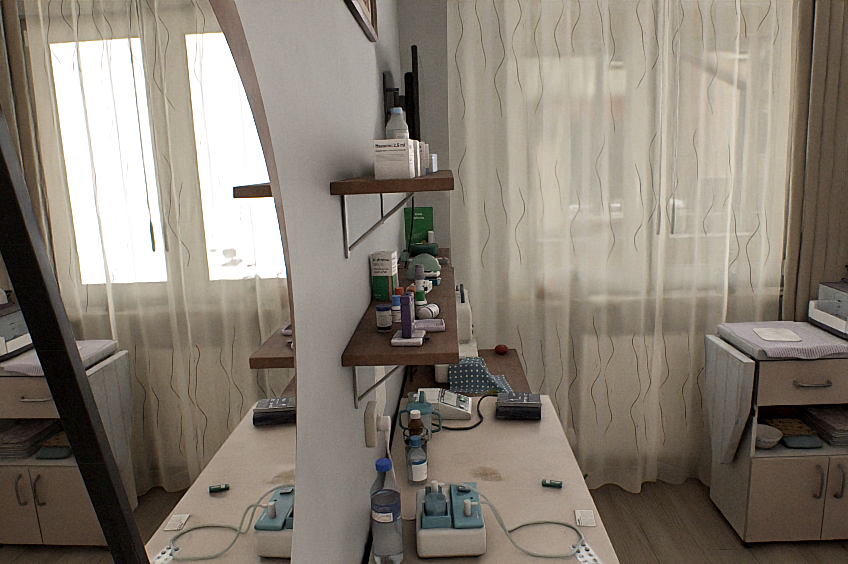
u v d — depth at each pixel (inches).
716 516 104.89
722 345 96.38
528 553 48.39
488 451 65.82
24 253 9.81
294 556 29.54
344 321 45.41
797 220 100.82
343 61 48.37
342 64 47.86
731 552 95.12
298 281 32.15
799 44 96.61
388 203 80.77
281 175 29.48
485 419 73.99
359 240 46.41
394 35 98.60
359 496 49.65
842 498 92.05
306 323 33.62
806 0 95.04
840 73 95.08
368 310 56.42
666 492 113.25
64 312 10.55
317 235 37.09
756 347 88.89
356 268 51.93
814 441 93.87
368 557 53.39
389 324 48.94
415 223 101.00
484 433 70.20
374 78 69.13
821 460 91.01
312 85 36.87
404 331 45.07
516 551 48.71
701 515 105.43
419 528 47.81
